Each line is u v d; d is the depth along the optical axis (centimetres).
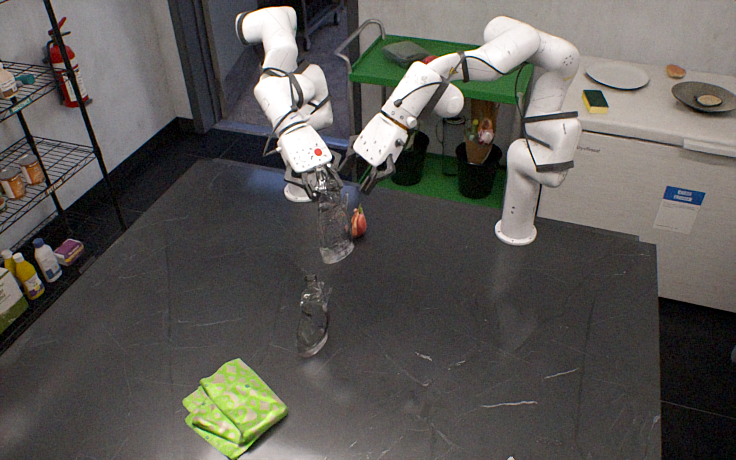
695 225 235.1
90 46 305.8
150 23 346.3
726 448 209.1
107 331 153.7
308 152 136.8
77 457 125.6
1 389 139.5
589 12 266.0
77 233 287.5
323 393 138.2
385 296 162.1
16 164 276.9
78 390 139.3
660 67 259.0
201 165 214.5
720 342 247.3
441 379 140.6
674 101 233.7
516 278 166.5
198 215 191.6
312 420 132.6
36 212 294.5
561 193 247.6
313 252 176.6
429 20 294.2
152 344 150.2
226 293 164.0
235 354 147.4
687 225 236.3
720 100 228.3
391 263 172.3
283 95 137.7
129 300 162.4
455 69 127.9
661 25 258.7
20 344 150.5
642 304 157.7
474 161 282.5
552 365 142.9
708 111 225.3
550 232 181.7
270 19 153.3
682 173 223.7
